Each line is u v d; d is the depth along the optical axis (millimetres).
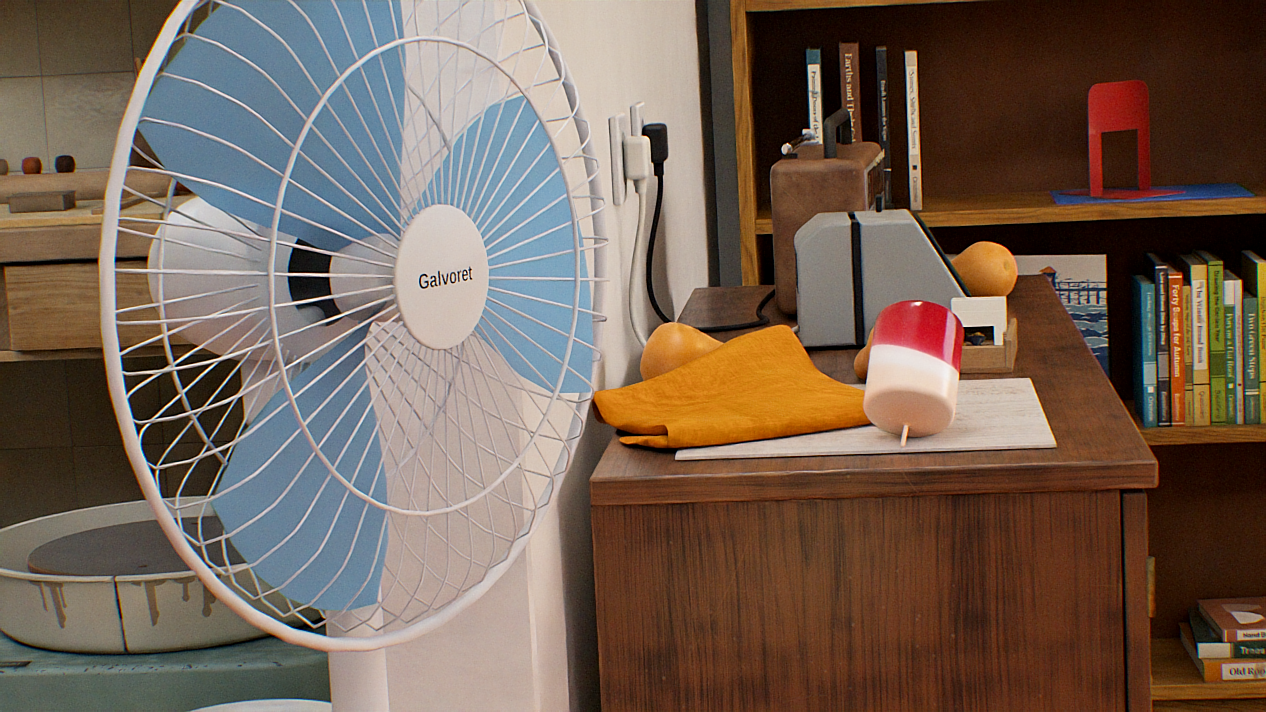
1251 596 4039
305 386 1338
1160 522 4035
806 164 2742
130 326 3518
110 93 4107
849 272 2520
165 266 1471
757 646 1951
